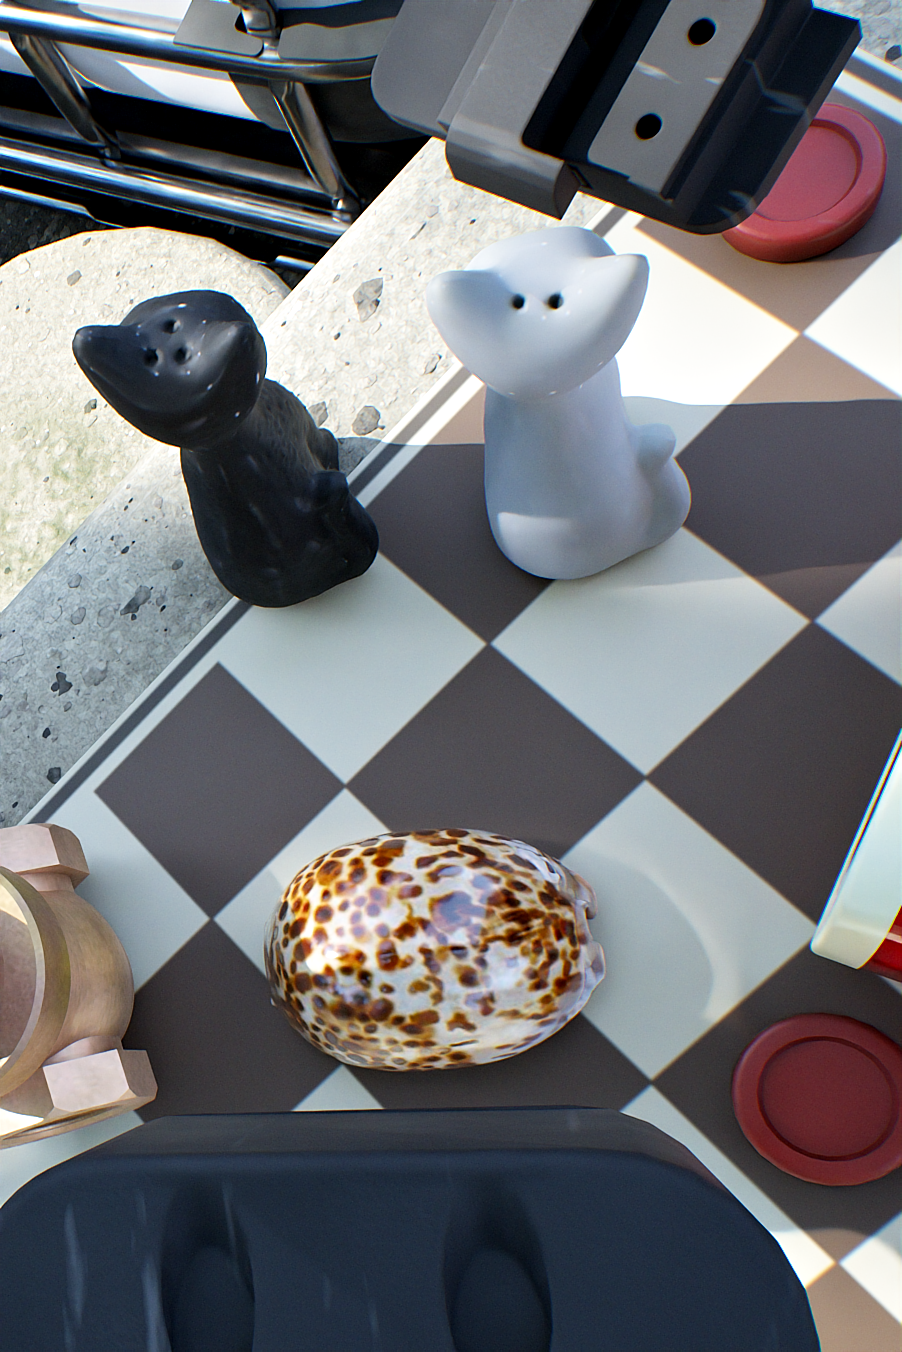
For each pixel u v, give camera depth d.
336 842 0.365
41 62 1.056
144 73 1.044
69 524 0.764
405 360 0.379
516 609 0.355
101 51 1.040
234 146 1.147
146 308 0.296
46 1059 0.345
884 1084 0.295
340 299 0.391
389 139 1.017
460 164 0.197
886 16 0.340
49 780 0.406
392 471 0.375
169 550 0.401
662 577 0.341
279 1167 0.082
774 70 0.188
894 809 0.237
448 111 0.205
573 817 0.340
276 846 0.372
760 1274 0.073
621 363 0.353
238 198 1.114
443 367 0.374
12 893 0.321
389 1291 0.079
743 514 0.335
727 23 0.179
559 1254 0.077
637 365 0.352
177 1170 0.084
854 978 0.309
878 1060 0.296
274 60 0.883
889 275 0.329
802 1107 0.301
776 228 0.332
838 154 0.330
